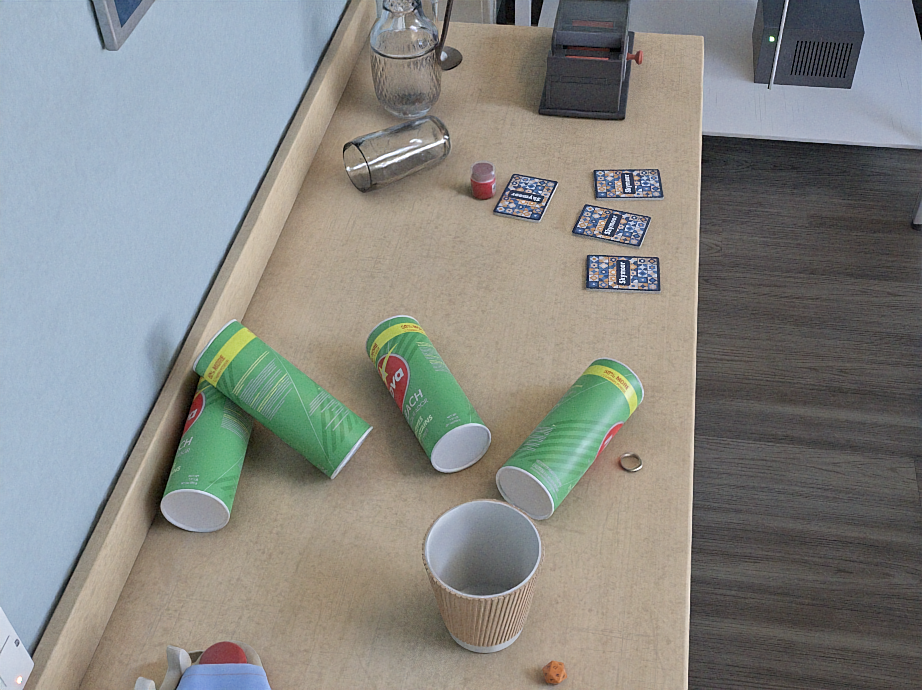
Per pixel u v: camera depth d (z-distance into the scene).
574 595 1.034
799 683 1.934
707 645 1.992
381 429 1.186
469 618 0.936
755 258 2.738
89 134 0.954
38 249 0.889
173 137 1.127
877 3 3.156
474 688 0.970
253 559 1.073
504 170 1.510
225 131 1.267
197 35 1.162
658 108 1.606
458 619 0.947
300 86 1.528
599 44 1.589
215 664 0.866
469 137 1.568
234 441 1.111
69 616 0.953
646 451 1.154
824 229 2.809
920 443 2.307
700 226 2.832
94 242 0.981
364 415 1.201
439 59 1.546
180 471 1.072
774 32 2.772
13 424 0.877
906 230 2.797
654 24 3.109
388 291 1.342
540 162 1.521
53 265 0.914
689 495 1.112
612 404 1.124
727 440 2.328
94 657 1.003
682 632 1.003
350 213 1.453
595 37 1.582
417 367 1.158
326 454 1.096
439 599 0.948
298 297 1.339
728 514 2.194
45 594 0.954
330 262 1.384
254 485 1.137
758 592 2.066
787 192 2.921
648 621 1.012
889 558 2.110
